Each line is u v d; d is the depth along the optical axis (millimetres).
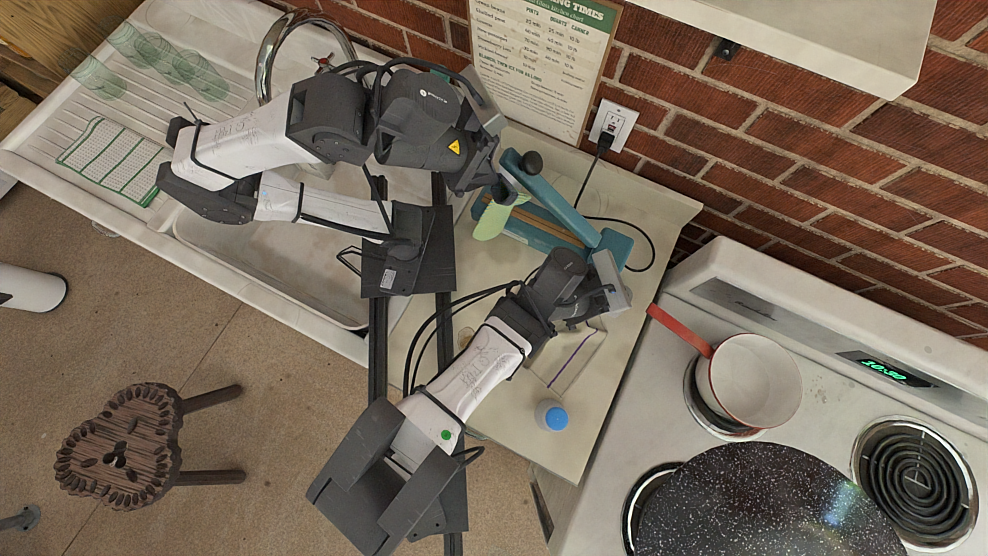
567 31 539
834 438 766
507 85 689
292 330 1711
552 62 598
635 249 862
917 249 656
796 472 500
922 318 806
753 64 513
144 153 922
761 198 718
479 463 1571
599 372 786
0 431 1581
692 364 799
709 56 534
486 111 441
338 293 1034
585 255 795
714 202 788
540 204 890
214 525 1497
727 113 596
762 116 573
